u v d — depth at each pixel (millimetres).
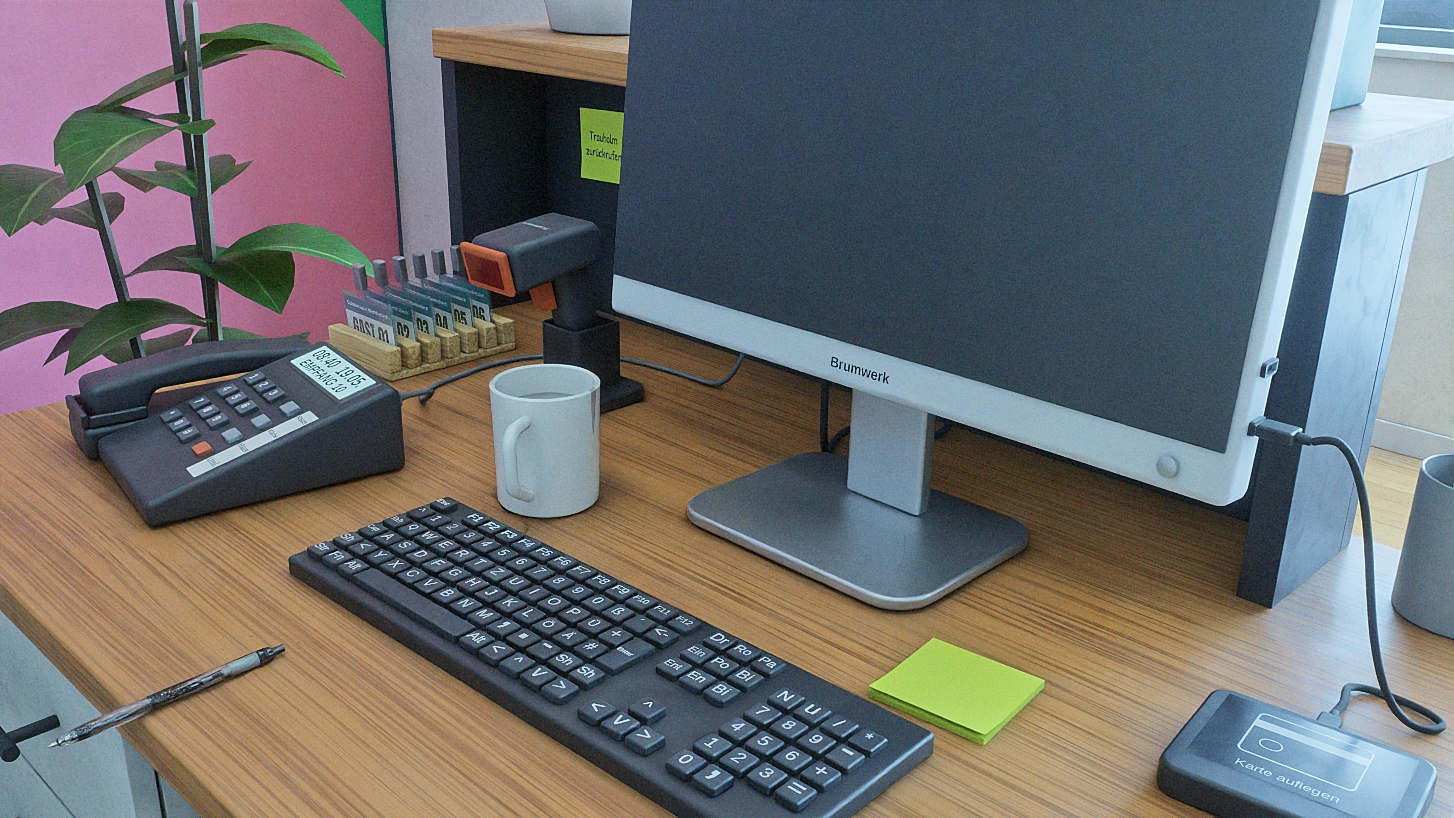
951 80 837
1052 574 914
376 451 1038
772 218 960
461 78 1382
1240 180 718
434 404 1203
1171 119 740
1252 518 867
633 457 1095
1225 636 839
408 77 2075
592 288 1492
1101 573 917
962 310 856
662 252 1046
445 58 1363
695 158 1006
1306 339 813
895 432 962
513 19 1855
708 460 1093
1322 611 872
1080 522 994
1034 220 810
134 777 851
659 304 1061
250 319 2060
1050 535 972
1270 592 871
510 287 1099
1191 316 749
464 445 1113
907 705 751
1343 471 909
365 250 2176
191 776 692
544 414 947
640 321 1447
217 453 990
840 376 939
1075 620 855
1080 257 792
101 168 1318
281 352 1141
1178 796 679
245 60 1946
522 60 1273
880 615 856
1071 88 780
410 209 2166
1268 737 703
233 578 886
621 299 1092
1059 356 811
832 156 913
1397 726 748
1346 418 882
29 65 1737
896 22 860
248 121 1973
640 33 1028
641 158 1048
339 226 2130
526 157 1470
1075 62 776
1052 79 788
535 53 1257
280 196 2042
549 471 964
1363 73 916
